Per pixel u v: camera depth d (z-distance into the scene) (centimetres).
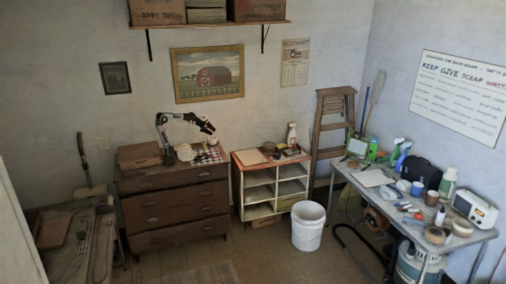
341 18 297.3
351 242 312.5
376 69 310.1
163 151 287.5
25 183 269.7
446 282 270.2
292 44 291.9
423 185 248.3
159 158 265.0
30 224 229.2
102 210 239.2
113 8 237.4
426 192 241.9
